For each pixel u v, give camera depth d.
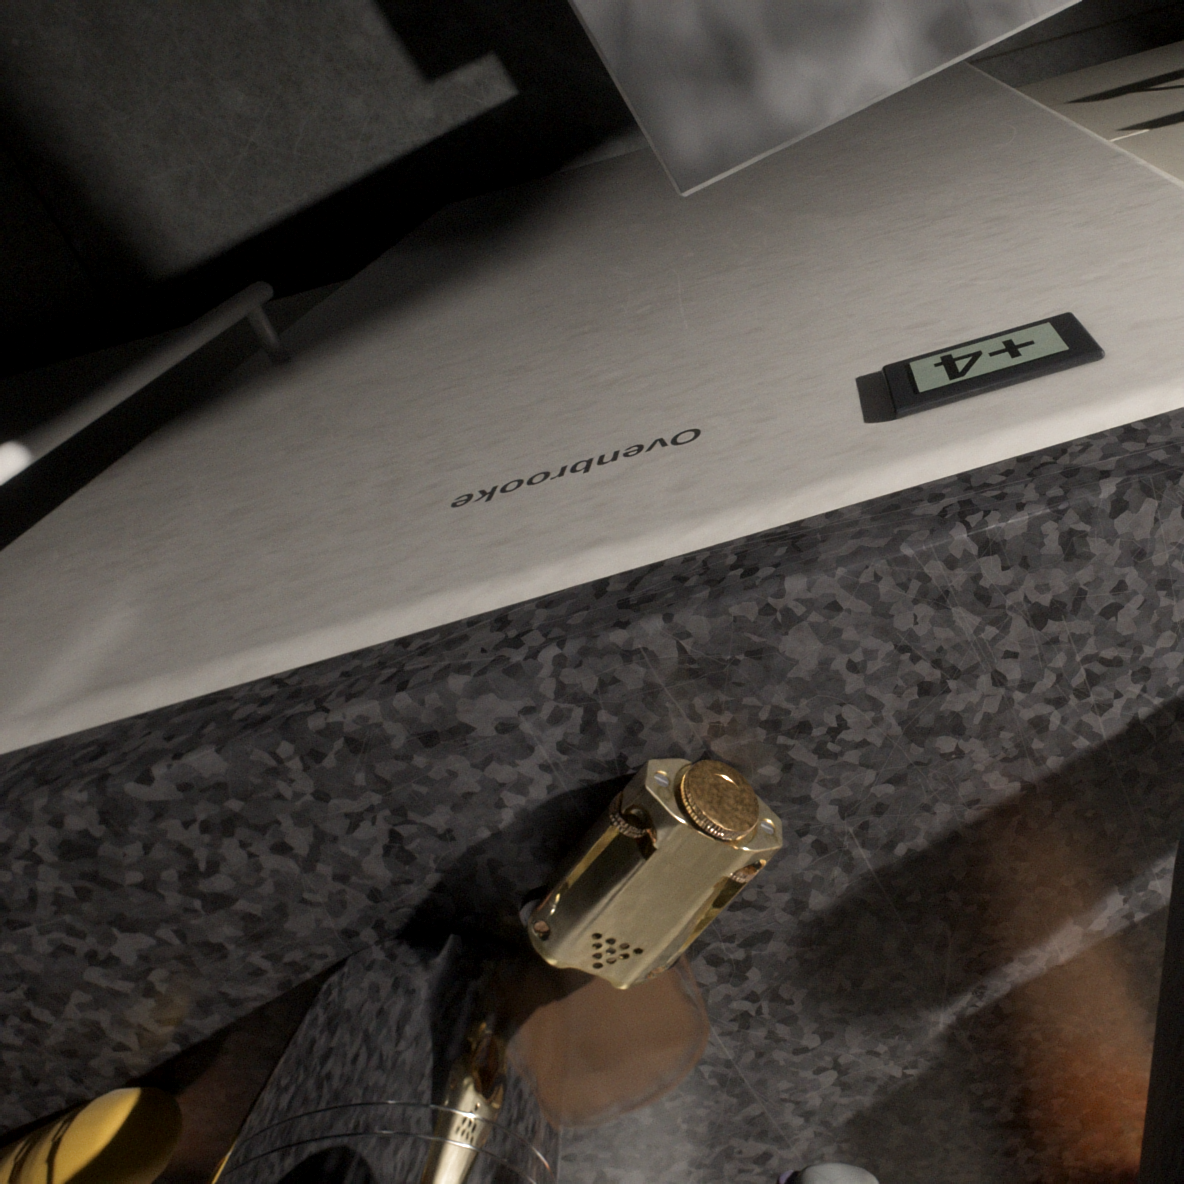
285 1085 0.232
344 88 0.993
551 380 0.440
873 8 0.274
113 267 1.030
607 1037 0.292
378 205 1.041
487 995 0.256
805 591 0.240
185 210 1.018
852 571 0.240
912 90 0.907
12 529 0.546
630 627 0.239
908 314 0.402
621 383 0.414
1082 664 0.261
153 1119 0.264
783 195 0.654
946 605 0.247
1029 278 0.404
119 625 0.328
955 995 0.306
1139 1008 0.321
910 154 0.668
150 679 0.292
